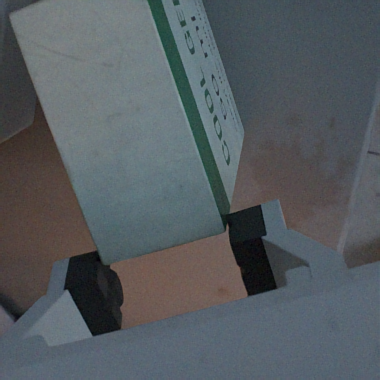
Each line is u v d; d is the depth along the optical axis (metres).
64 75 0.167
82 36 0.164
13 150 0.302
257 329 0.128
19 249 0.317
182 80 0.174
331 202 0.294
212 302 0.314
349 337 0.119
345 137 0.285
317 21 0.272
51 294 0.175
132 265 0.313
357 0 0.267
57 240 0.313
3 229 0.315
